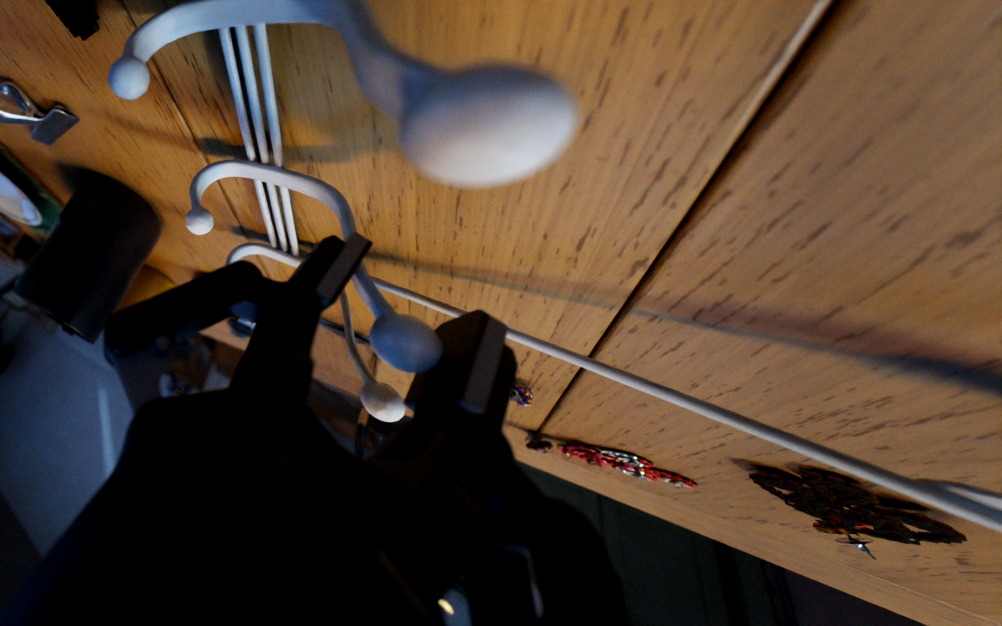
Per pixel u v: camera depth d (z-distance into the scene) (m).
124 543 0.068
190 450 0.086
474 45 0.112
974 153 0.081
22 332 5.553
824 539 0.210
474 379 0.097
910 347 0.115
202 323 0.124
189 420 0.090
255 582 0.072
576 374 0.213
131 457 0.086
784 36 0.081
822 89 0.084
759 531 0.237
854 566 0.215
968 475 0.138
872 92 0.081
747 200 0.107
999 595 0.176
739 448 0.188
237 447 0.080
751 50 0.085
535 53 0.106
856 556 0.207
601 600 0.070
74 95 0.248
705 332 0.147
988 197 0.084
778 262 0.115
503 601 0.083
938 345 0.111
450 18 0.110
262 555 0.074
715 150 0.102
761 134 0.095
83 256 0.285
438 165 0.054
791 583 0.655
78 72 0.225
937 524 0.155
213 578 0.072
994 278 0.094
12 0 0.204
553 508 0.079
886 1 0.072
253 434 0.082
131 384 0.101
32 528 3.486
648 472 0.245
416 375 0.116
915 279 0.102
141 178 0.293
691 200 0.115
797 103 0.088
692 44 0.089
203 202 0.272
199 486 0.081
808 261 0.111
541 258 0.159
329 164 0.180
